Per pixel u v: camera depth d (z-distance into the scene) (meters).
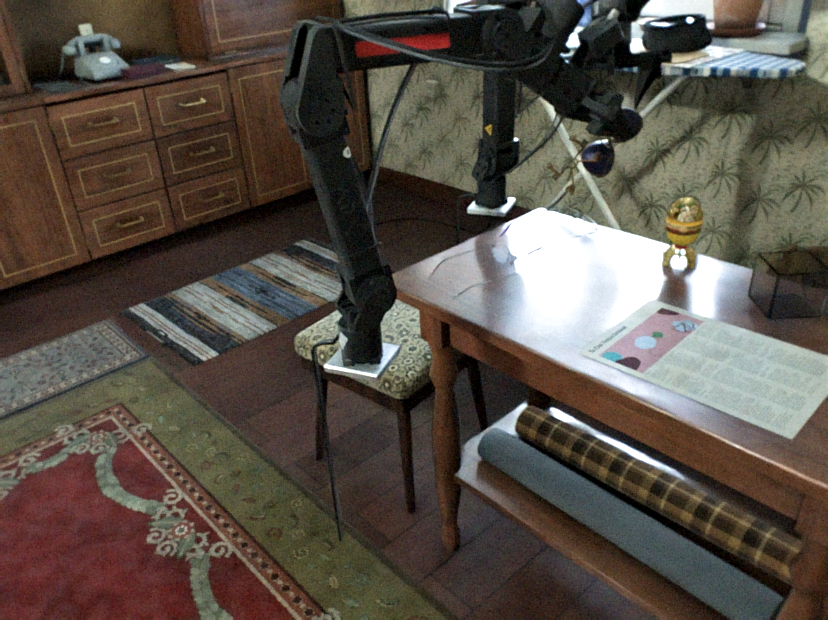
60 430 2.054
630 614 1.422
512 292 1.197
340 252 0.933
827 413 0.874
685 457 0.988
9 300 2.802
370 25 0.812
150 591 1.534
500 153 1.438
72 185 2.771
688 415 0.886
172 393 2.186
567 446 1.439
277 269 2.930
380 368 0.998
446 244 3.061
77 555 1.635
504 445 1.435
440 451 1.430
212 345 2.426
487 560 1.560
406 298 1.226
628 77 2.520
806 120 2.140
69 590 1.548
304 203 3.610
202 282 2.863
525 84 0.942
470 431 1.951
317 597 1.495
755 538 1.193
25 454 1.967
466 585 1.506
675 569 1.165
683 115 2.421
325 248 3.089
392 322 1.696
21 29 2.847
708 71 1.837
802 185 2.218
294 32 0.830
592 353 1.020
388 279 0.959
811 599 0.911
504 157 1.442
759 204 2.341
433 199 3.543
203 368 2.309
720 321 1.076
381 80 3.512
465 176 3.323
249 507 1.738
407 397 1.533
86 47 2.863
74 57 3.011
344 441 1.945
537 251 1.334
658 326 1.074
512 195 3.146
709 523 1.241
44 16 2.887
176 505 1.759
